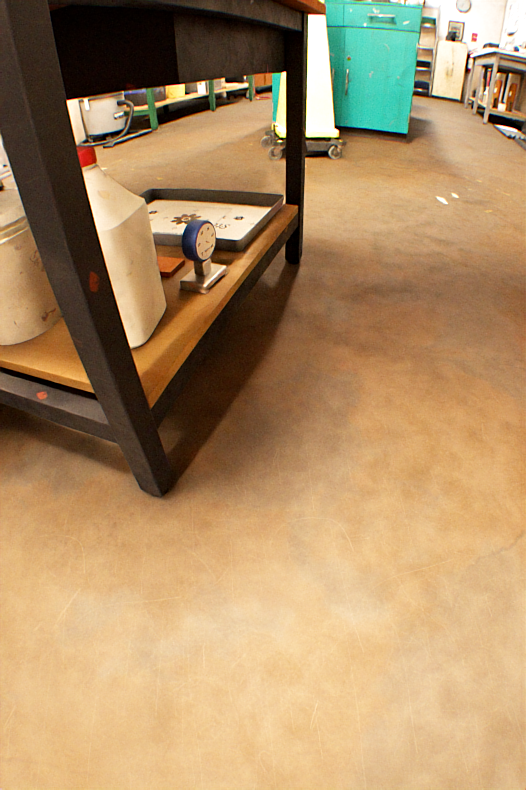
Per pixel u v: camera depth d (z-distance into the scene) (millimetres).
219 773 312
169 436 623
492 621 410
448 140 2547
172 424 640
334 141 1797
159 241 725
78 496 546
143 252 462
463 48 5298
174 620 429
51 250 275
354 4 1733
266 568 476
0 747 308
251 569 475
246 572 472
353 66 2020
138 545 496
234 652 404
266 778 309
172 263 659
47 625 415
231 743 335
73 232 268
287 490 554
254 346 772
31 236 464
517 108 4257
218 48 435
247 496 548
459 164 1951
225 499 545
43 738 322
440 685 366
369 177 1619
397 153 2038
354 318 834
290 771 314
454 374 712
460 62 5501
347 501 539
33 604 432
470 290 928
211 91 3374
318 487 556
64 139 228
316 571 471
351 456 591
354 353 754
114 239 398
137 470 499
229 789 301
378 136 2345
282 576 468
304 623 427
